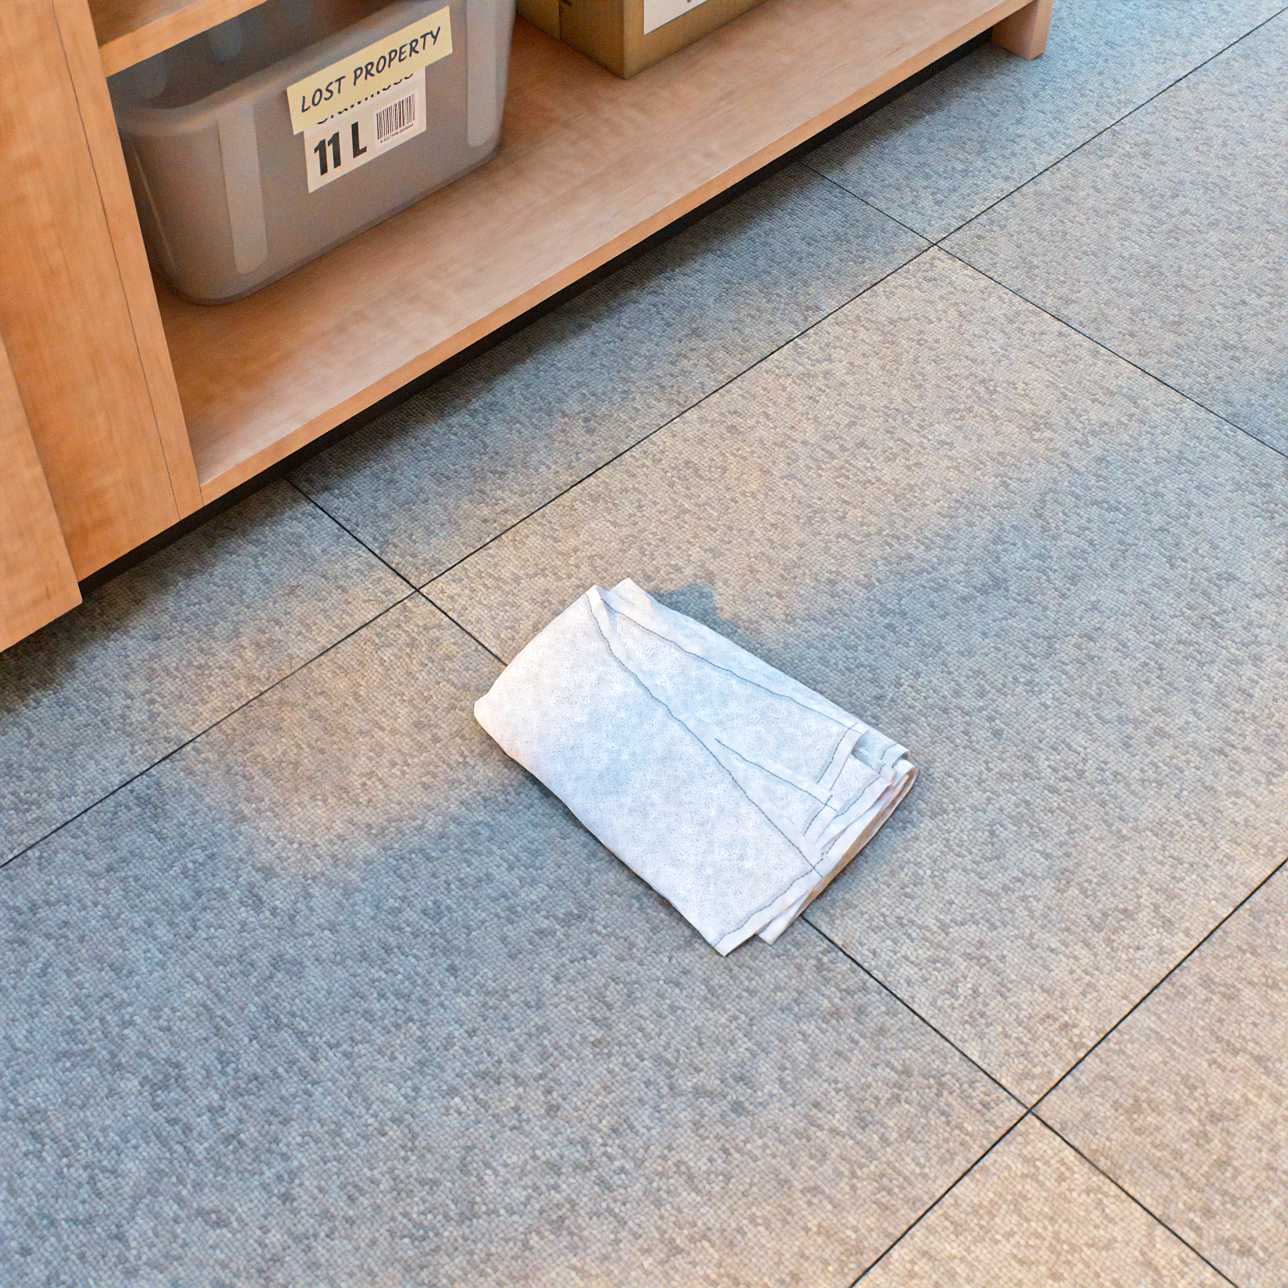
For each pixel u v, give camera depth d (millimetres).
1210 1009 1124
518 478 1389
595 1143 1073
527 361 1465
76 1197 1056
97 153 1077
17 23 1001
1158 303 1503
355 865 1186
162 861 1189
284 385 1335
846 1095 1090
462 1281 1026
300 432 1314
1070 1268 1029
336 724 1253
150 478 1241
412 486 1385
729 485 1384
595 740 1207
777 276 1525
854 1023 1118
